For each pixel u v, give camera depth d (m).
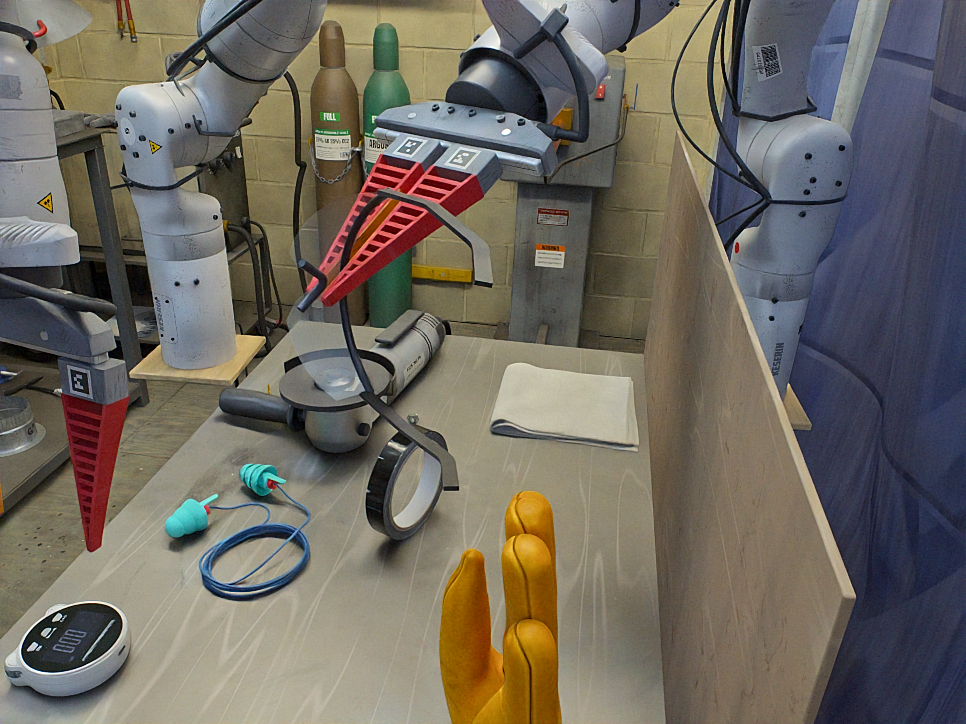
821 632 0.247
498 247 3.163
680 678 0.499
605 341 3.214
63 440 2.247
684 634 0.502
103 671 0.546
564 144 2.471
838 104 1.224
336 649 0.589
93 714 0.531
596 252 3.110
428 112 0.531
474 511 0.746
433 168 0.495
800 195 0.797
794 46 0.774
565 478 0.800
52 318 0.450
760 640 0.318
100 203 2.294
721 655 0.387
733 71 0.781
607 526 0.733
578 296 2.788
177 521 0.680
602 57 0.481
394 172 0.508
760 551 0.333
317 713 0.538
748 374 0.393
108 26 3.016
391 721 0.535
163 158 0.837
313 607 0.627
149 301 3.110
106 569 0.658
